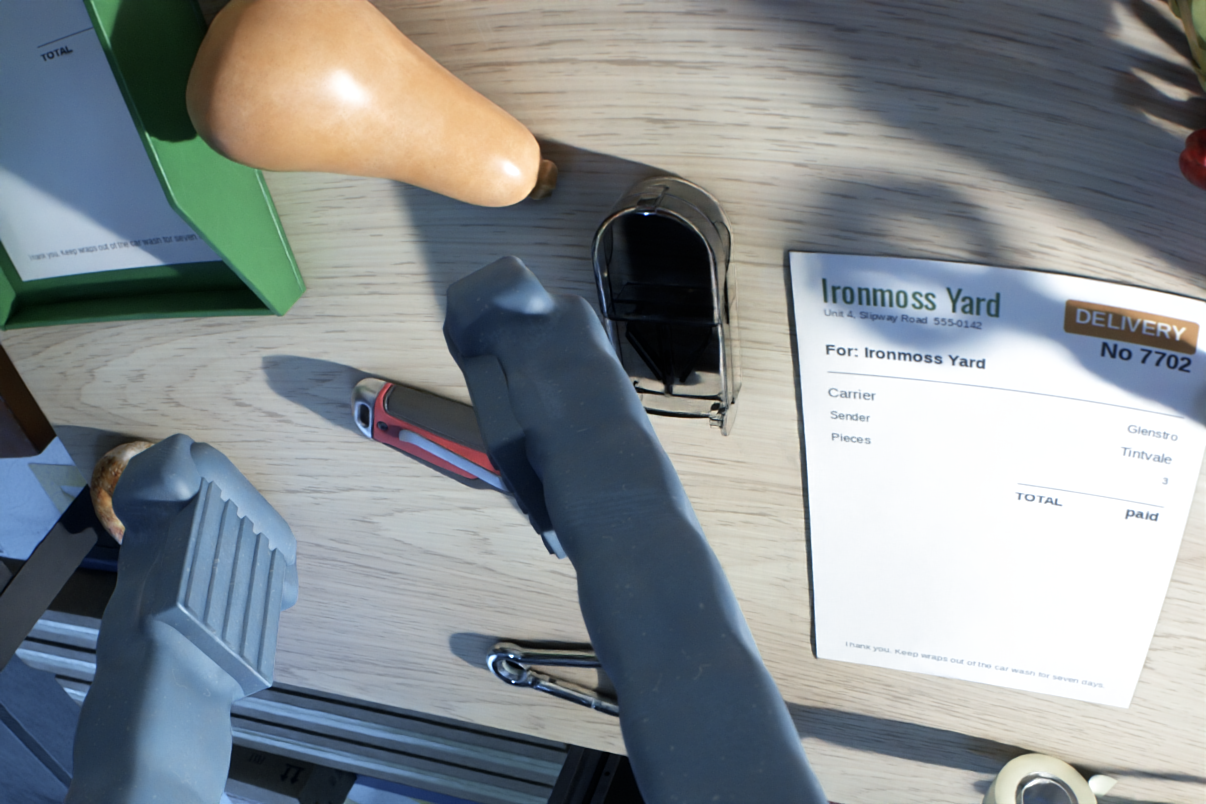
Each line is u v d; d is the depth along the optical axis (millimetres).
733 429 377
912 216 273
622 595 113
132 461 164
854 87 243
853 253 293
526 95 283
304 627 622
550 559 484
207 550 159
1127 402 294
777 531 414
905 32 220
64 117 327
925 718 479
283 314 377
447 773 2112
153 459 159
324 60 242
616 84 270
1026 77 215
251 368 438
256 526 176
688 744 100
